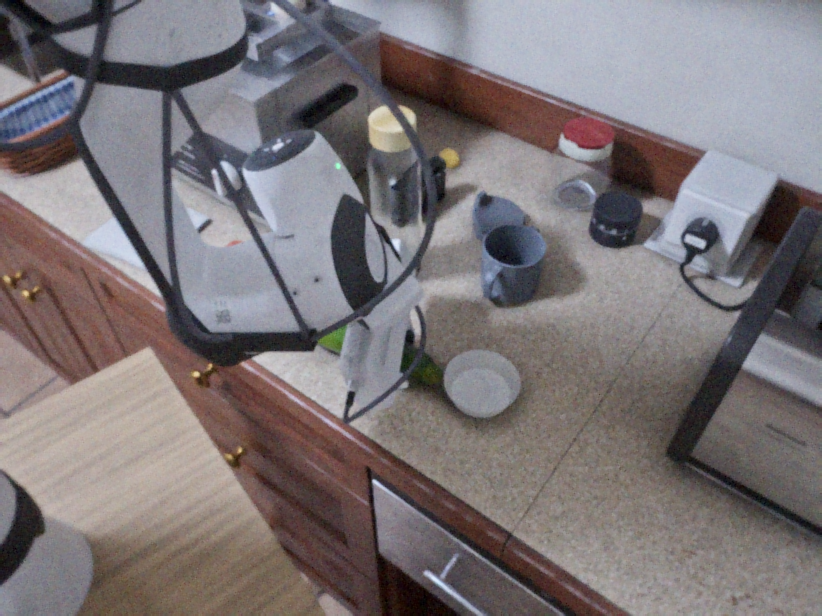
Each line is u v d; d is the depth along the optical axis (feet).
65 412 2.699
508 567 2.537
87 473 2.527
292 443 3.195
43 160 3.548
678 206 2.903
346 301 1.815
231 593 2.243
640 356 2.770
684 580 2.187
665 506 2.350
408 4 3.716
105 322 3.909
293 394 2.655
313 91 2.926
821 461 2.012
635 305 2.950
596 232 3.168
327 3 2.950
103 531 2.382
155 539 2.362
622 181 3.492
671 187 3.340
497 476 2.425
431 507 2.453
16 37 3.642
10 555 1.905
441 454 2.482
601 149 3.084
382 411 2.603
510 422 2.569
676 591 2.165
